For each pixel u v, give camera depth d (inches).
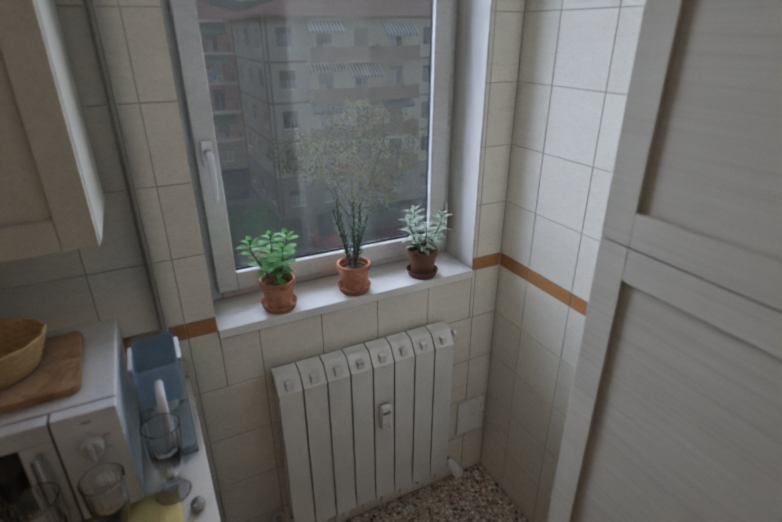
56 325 49.46
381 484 74.49
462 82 65.24
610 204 33.44
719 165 26.91
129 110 45.31
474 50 61.77
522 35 60.73
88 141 43.16
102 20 41.97
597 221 55.74
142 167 47.56
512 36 60.13
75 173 33.96
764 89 24.32
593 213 56.04
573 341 62.79
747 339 27.04
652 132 29.71
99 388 38.94
